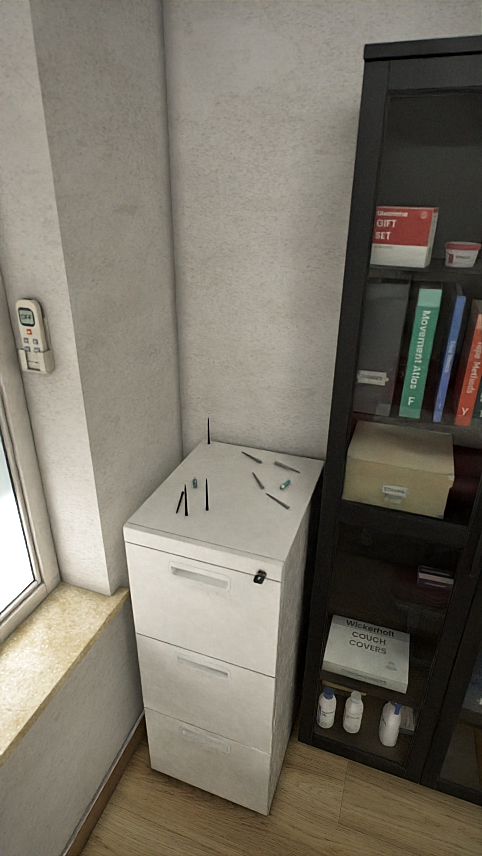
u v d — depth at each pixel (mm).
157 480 1592
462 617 1261
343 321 1059
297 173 1254
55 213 980
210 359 1560
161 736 1551
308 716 1626
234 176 1310
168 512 1269
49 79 904
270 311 1428
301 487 1379
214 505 1298
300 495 1343
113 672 1511
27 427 1235
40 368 1118
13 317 1125
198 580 1205
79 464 1245
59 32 908
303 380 1480
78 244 1052
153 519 1242
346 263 1009
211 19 1181
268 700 1297
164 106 1283
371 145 910
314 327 1402
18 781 1146
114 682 1528
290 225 1312
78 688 1333
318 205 1268
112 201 1140
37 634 1298
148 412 1463
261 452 1560
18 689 1155
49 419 1217
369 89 876
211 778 1551
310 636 1474
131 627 1580
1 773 1084
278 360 1481
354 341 1069
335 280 1330
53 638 1287
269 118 1225
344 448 1181
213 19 1180
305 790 1626
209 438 1601
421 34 1058
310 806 1584
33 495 1296
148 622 1338
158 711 1499
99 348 1182
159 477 1602
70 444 1228
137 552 1238
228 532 1197
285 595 1190
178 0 1189
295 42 1142
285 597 1195
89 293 1114
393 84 861
